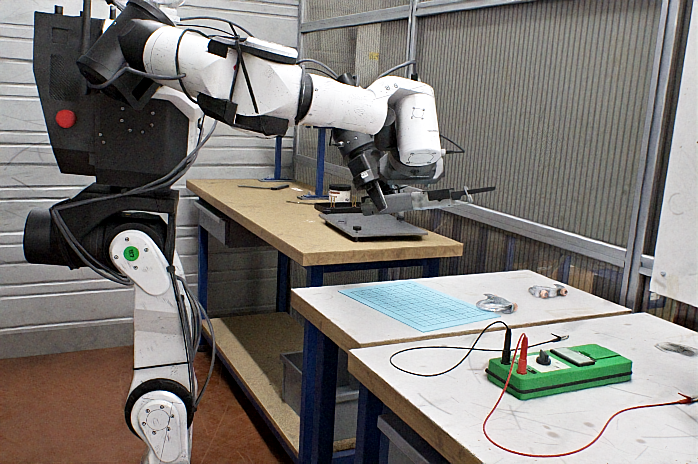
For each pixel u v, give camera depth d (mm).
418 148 1037
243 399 2879
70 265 1349
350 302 1494
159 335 1396
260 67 940
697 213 1417
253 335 3151
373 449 1380
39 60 1207
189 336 1385
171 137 1263
